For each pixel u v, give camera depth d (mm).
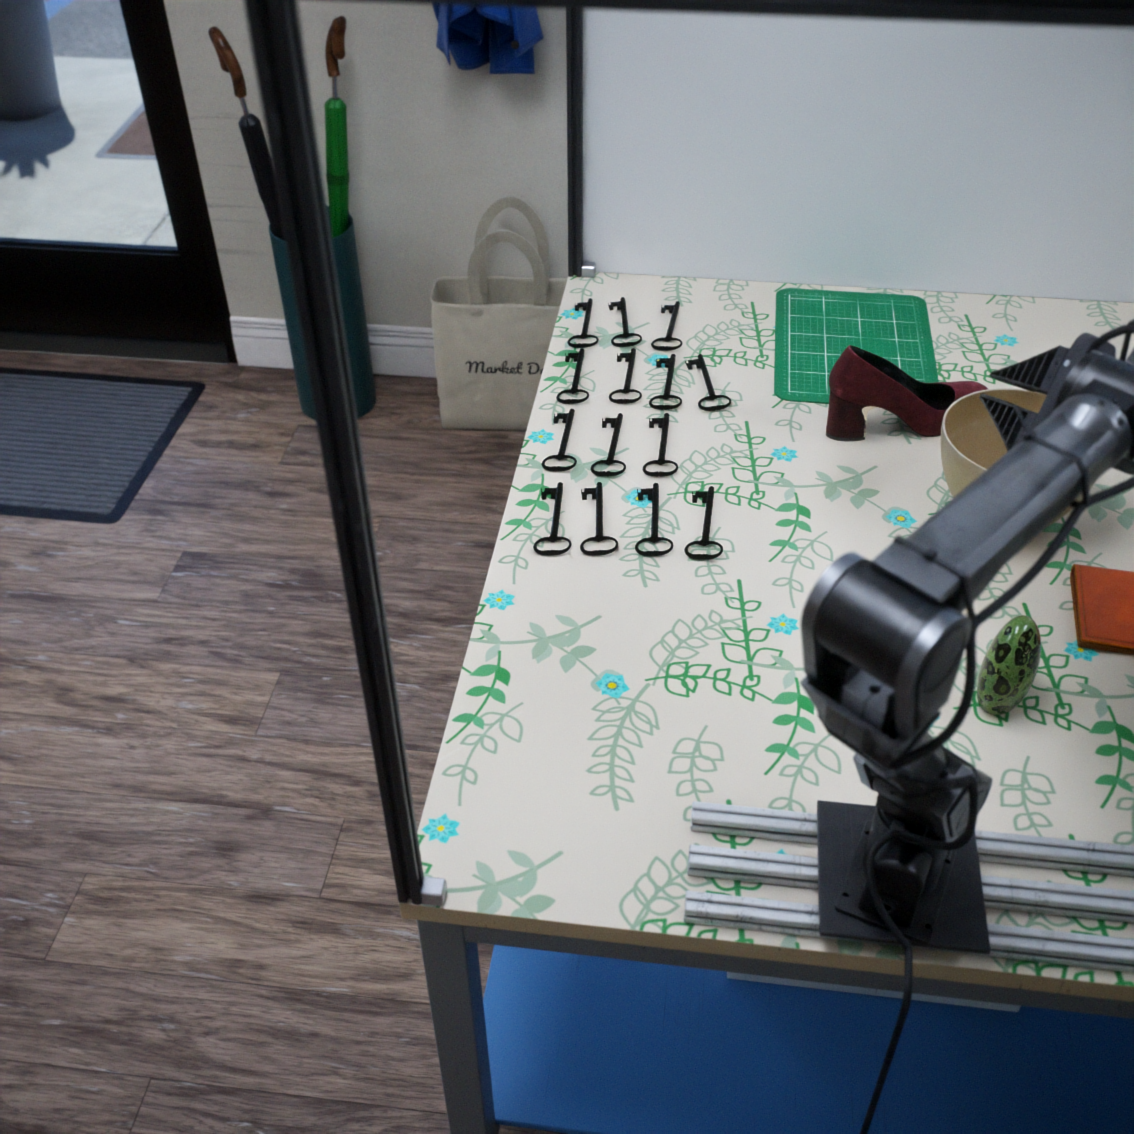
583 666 1302
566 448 1588
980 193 1767
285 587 2507
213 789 2127
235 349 3084
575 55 1698
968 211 1787
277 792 2121
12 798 2117
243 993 1844
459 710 1258
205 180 2808
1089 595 1349
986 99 1682
